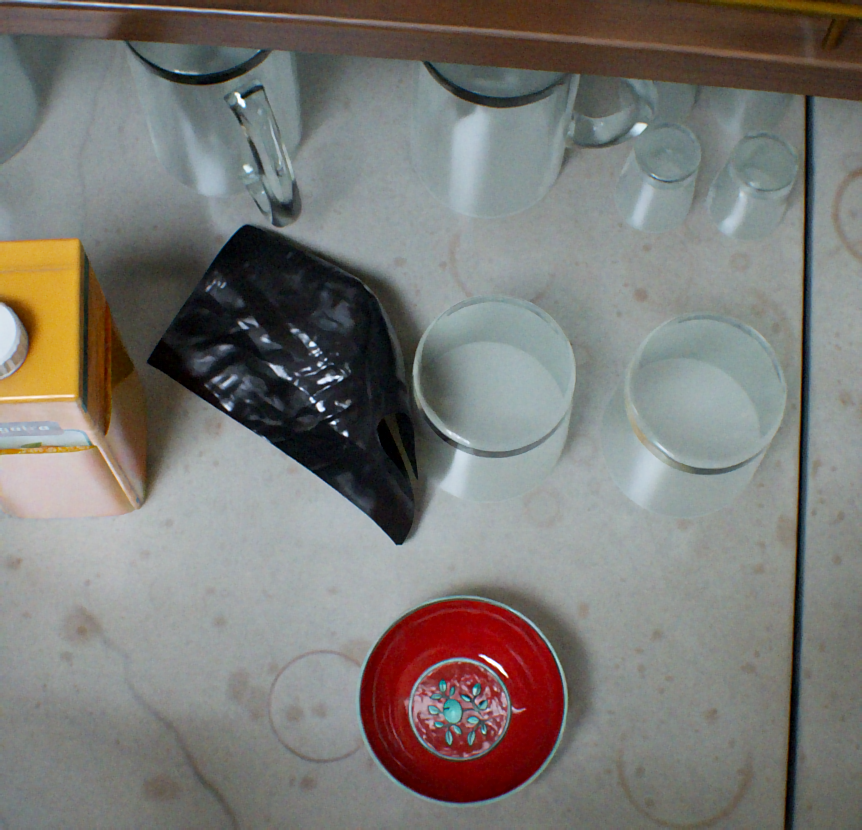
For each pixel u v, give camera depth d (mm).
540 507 965
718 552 960
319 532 960
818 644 948
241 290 982
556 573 956
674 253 1003
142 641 944
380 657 912
